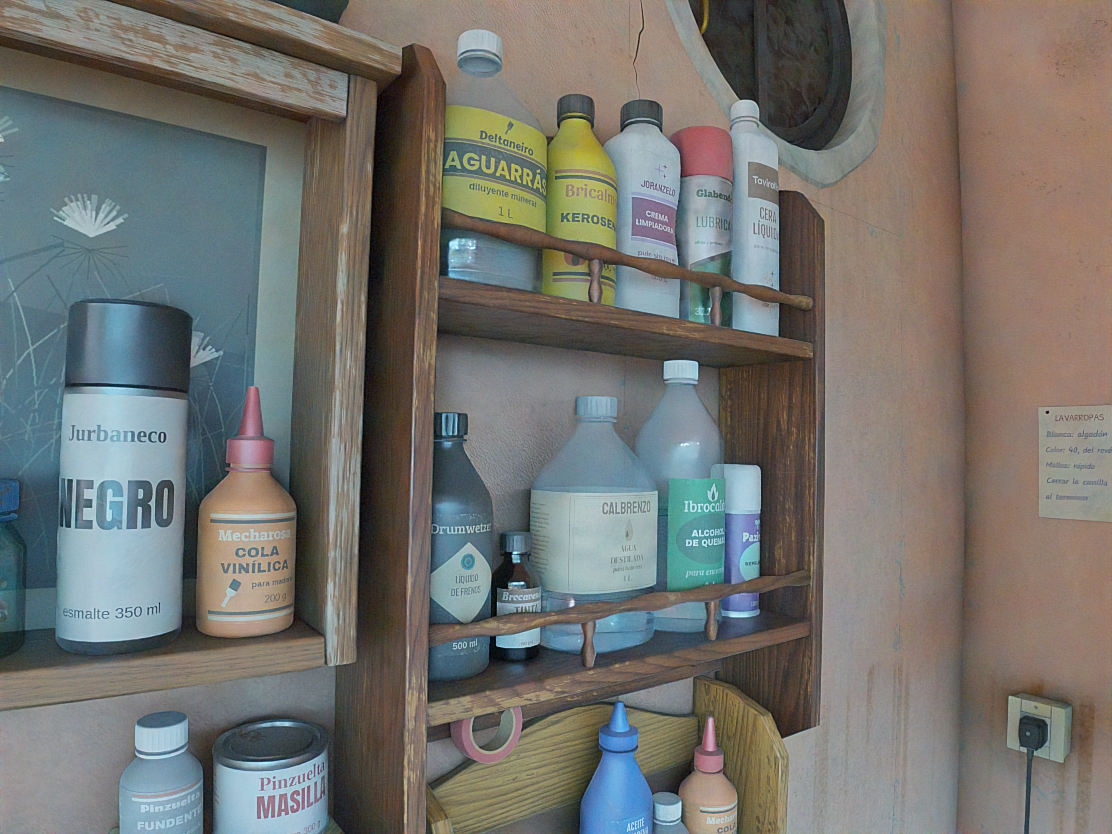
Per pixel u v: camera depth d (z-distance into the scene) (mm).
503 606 532
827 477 916
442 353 588
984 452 1137
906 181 1067
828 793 908
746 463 755
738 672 749
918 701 1055
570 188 559
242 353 483
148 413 379
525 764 611
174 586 394
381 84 455
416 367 437
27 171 409
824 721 904
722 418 784
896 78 1062
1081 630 1009
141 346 377
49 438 414
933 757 1085
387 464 461
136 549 373
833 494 923
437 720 443
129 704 444
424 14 583
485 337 606
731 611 695
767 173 704
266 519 418
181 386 400
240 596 409
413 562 432
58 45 350
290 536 435
